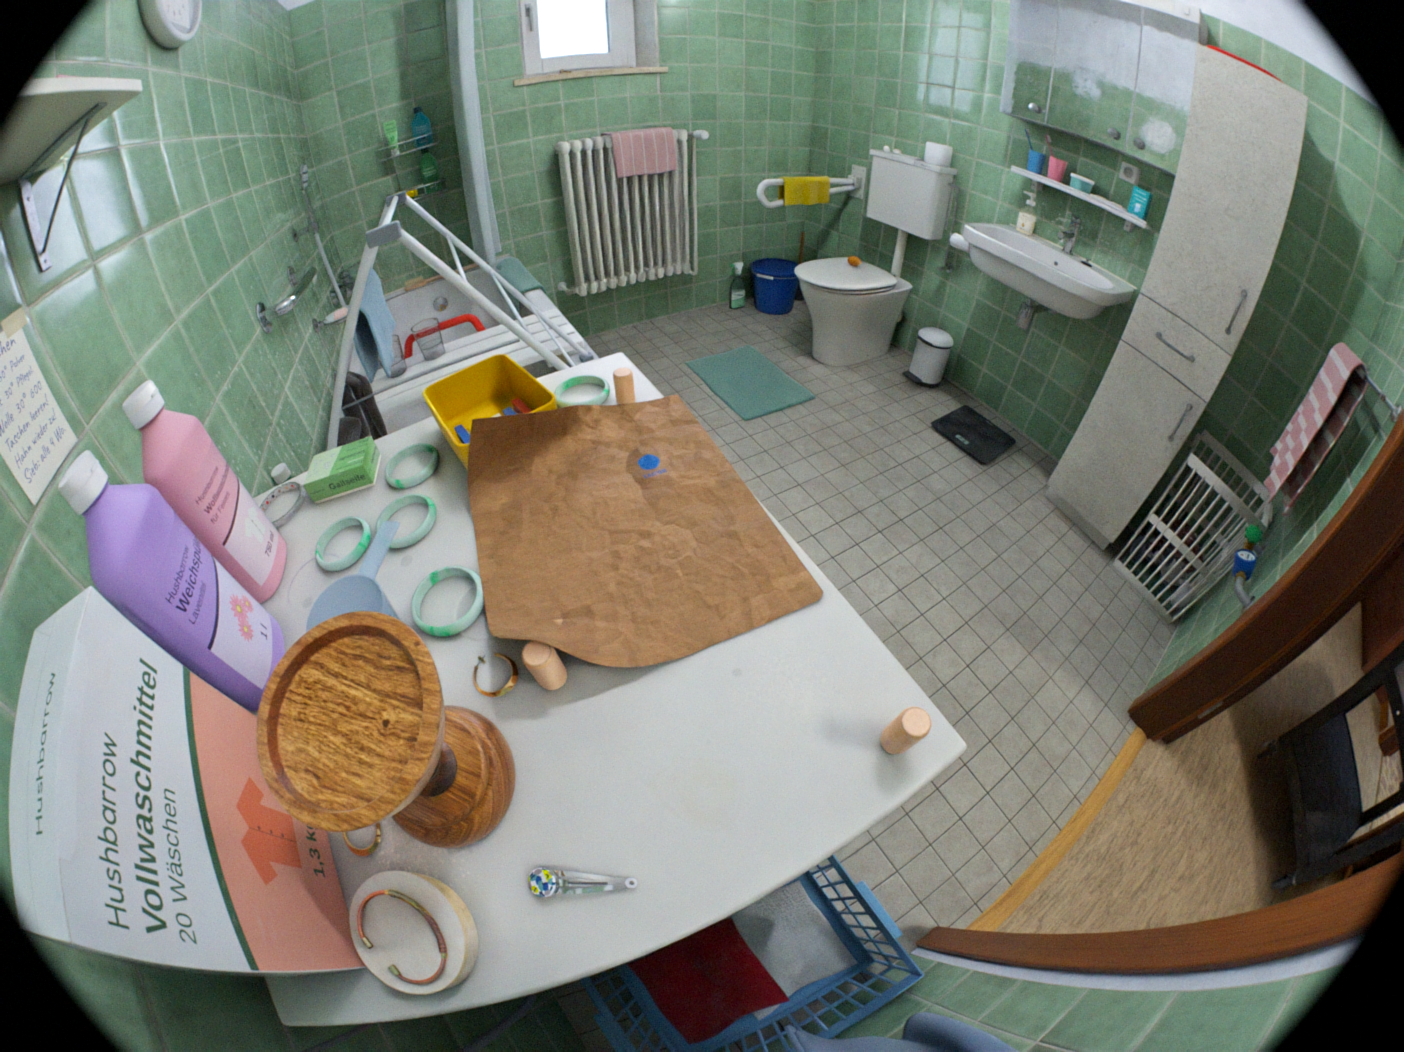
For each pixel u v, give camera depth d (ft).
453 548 1.336
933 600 4.340
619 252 6.668
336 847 0.727
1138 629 3.852
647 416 1.730
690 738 0.974
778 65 5.719
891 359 7.421
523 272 5.432
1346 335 1.334
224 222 1.736
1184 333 2.783
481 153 4.258
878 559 4.701
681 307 8.435
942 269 5.937
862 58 5.097
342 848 0.729
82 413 0.659
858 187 6.673
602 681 1.067
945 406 6.532
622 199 6.195
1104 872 2.294
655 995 2.149
